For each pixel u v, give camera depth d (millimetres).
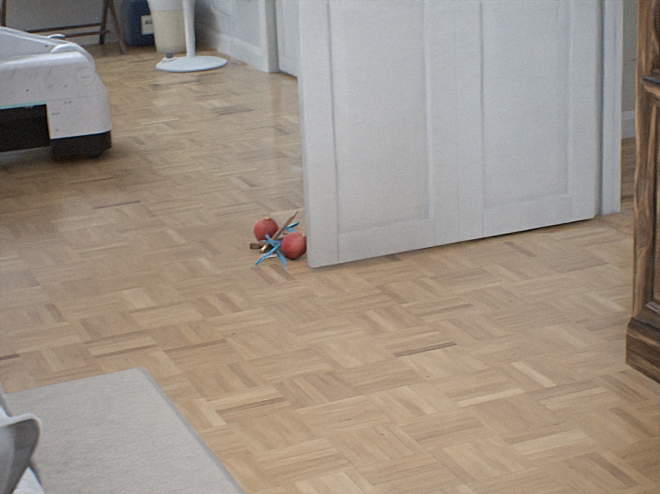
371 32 3735
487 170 3987
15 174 4985
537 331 3376
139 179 4844
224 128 5498
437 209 3950
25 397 3134
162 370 3257
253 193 4615
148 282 3838
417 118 3855
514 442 2827
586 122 4062
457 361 3227
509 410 2968
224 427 2955
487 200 4013
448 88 3864
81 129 5011
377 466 2756
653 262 3006
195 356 3327
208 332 3468
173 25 7012
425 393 3069
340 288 3722
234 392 3121
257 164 4960
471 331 3395
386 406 3015
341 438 2880
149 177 4863
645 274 3027
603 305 3517
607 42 4053
